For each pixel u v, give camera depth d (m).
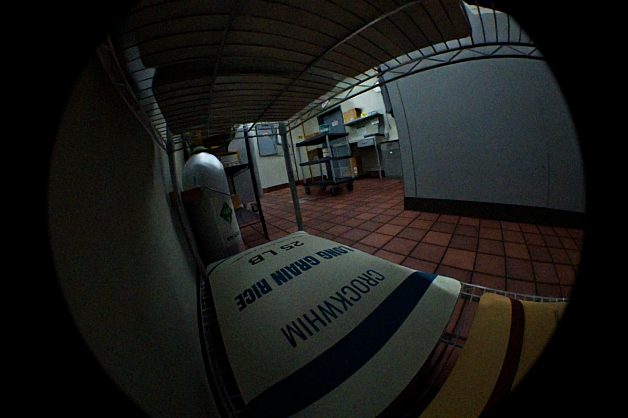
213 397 0.097
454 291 0.194
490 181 0.662
